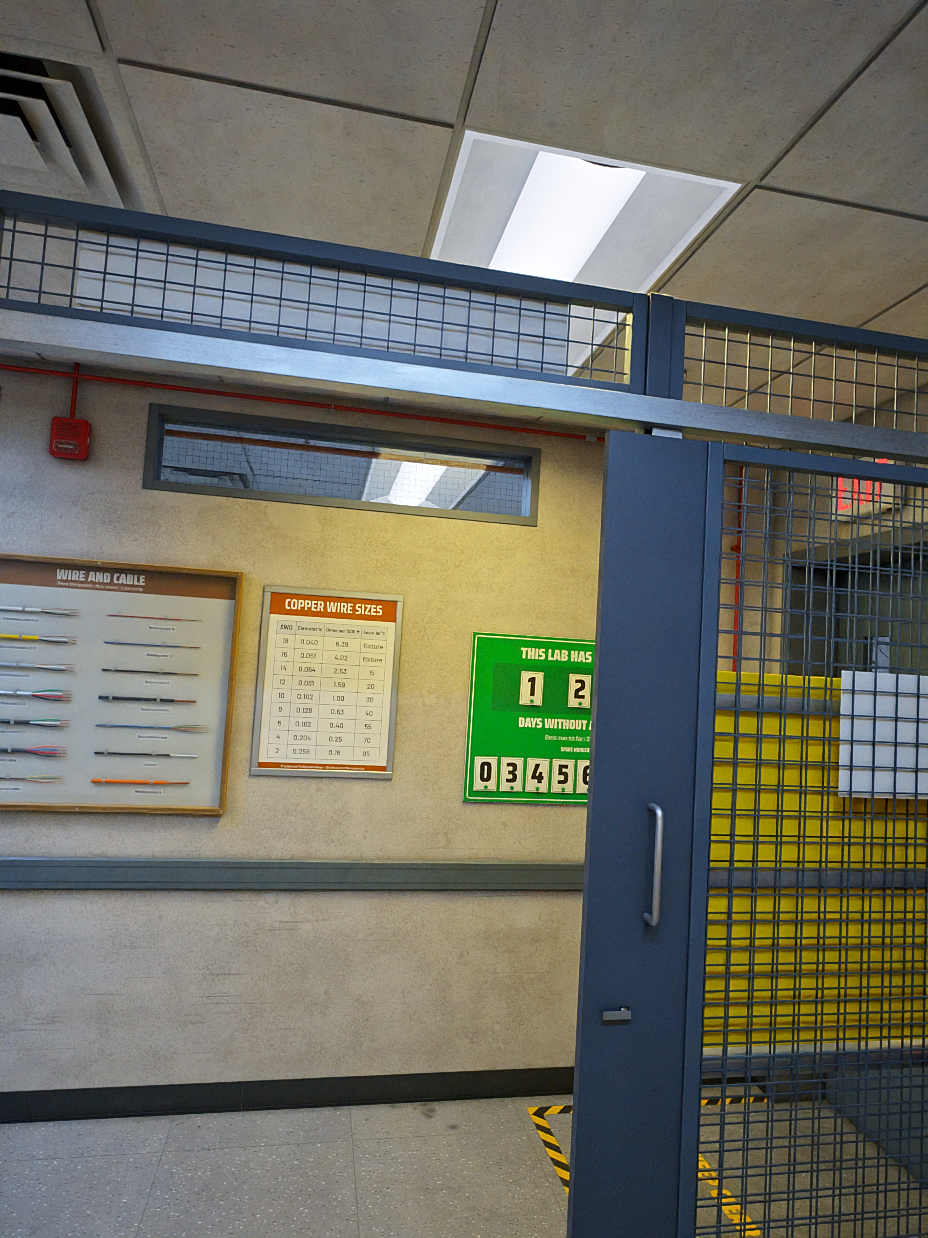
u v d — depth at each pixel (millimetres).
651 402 1461
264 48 1286
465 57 1280
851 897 1593
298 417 2947
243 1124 2696
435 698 2995
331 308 1443
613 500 1449
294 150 1540
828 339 1620
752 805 1559
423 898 2945
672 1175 1403
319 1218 2264
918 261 1804
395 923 2920
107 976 2714
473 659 3020
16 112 1700
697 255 1834
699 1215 2372
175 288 1389
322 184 1645
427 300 1480
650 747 1438
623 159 1523
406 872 2912
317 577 2930
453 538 3042
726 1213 2387
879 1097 1562
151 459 2828
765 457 1510
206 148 1549
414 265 1444
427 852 2958
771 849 1563
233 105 1423
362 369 1355
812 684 1600
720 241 1770
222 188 1680
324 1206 2315
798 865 1553
